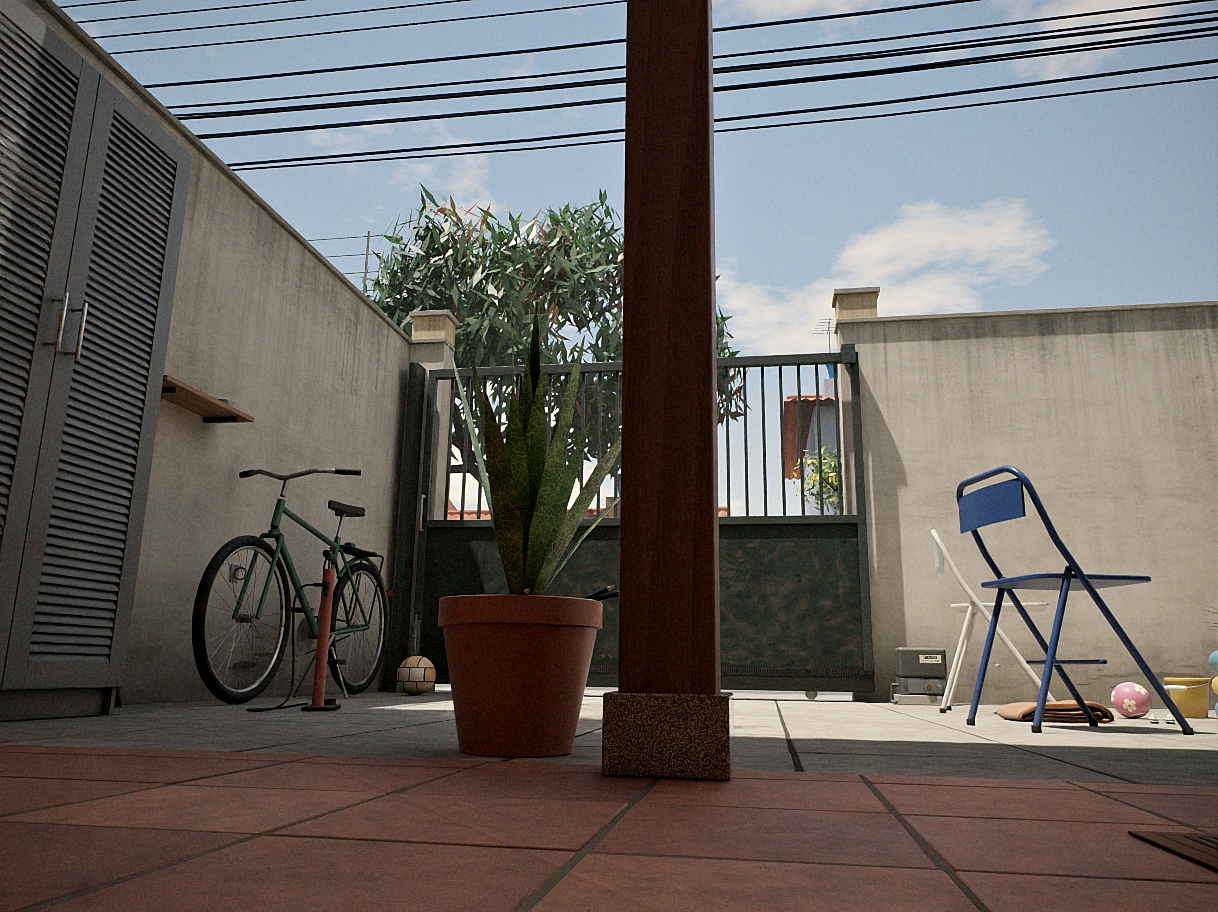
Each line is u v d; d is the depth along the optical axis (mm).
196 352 3846
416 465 5928
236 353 4140
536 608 1622
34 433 2405
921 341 5597
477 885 659
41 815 929
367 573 4690
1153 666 4972
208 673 3318
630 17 1654
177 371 3717
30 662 2374
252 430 4256
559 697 1645
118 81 3411
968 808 1082
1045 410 5377
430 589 5696
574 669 1672
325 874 686
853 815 1009
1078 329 5450
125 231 2784
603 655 5419
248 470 4030
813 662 5206
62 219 2519
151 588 3528
